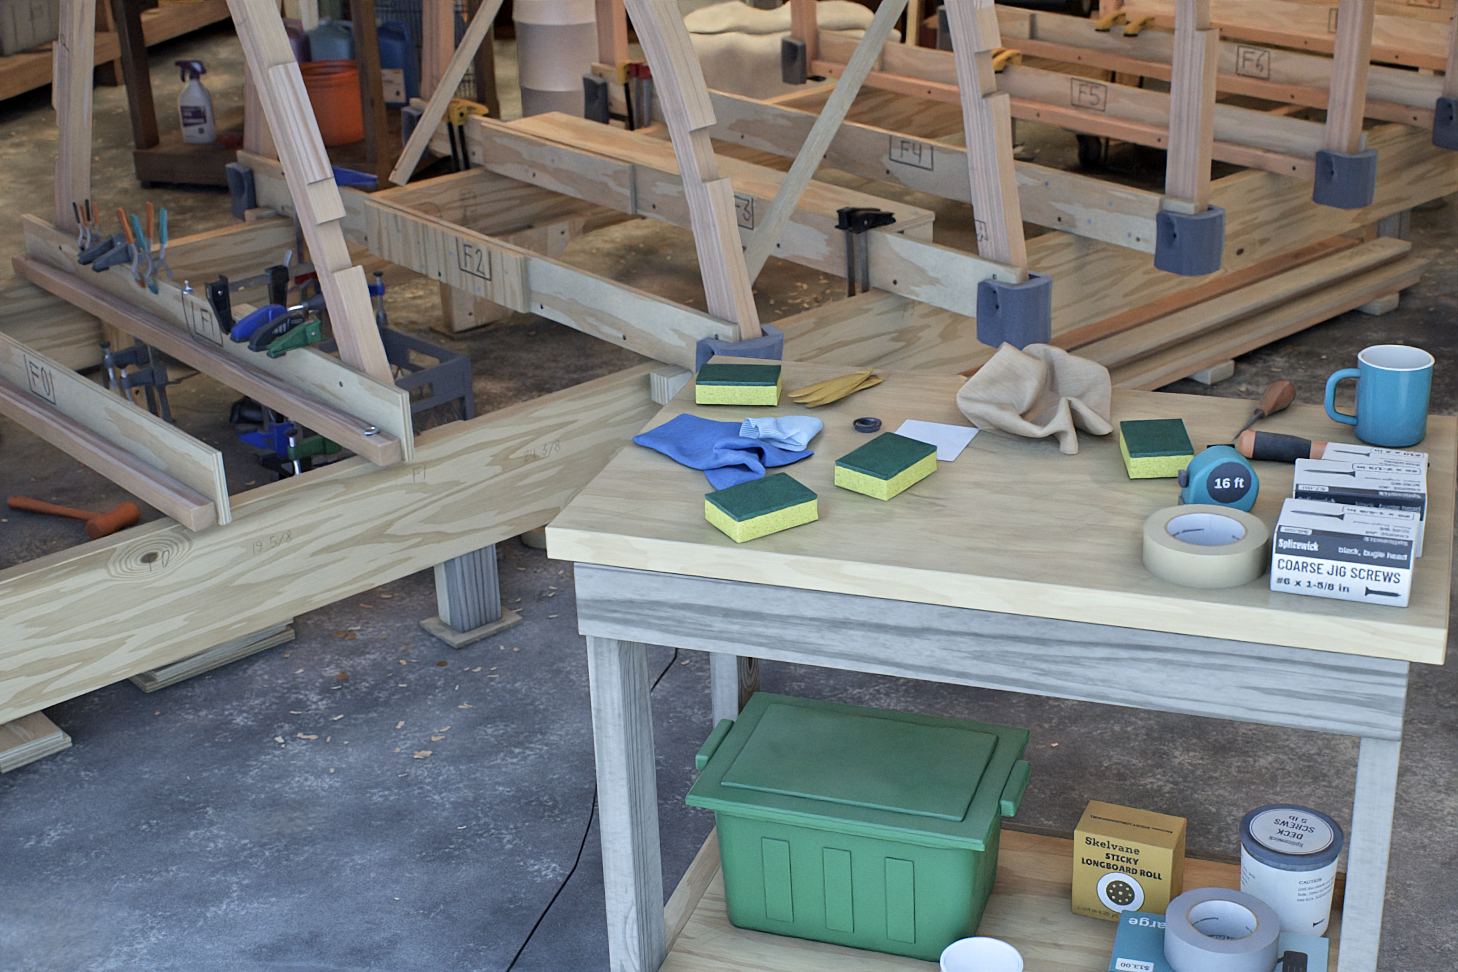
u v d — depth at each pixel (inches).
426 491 144.37
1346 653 77.43
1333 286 205.23
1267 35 250.95
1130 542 83.46
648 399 155.43
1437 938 113.78
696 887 104.60
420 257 178.40
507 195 212.48
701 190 147.81
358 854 125.38
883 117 244.62
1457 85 207.17
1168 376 187.60
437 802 130.43
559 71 273.98
